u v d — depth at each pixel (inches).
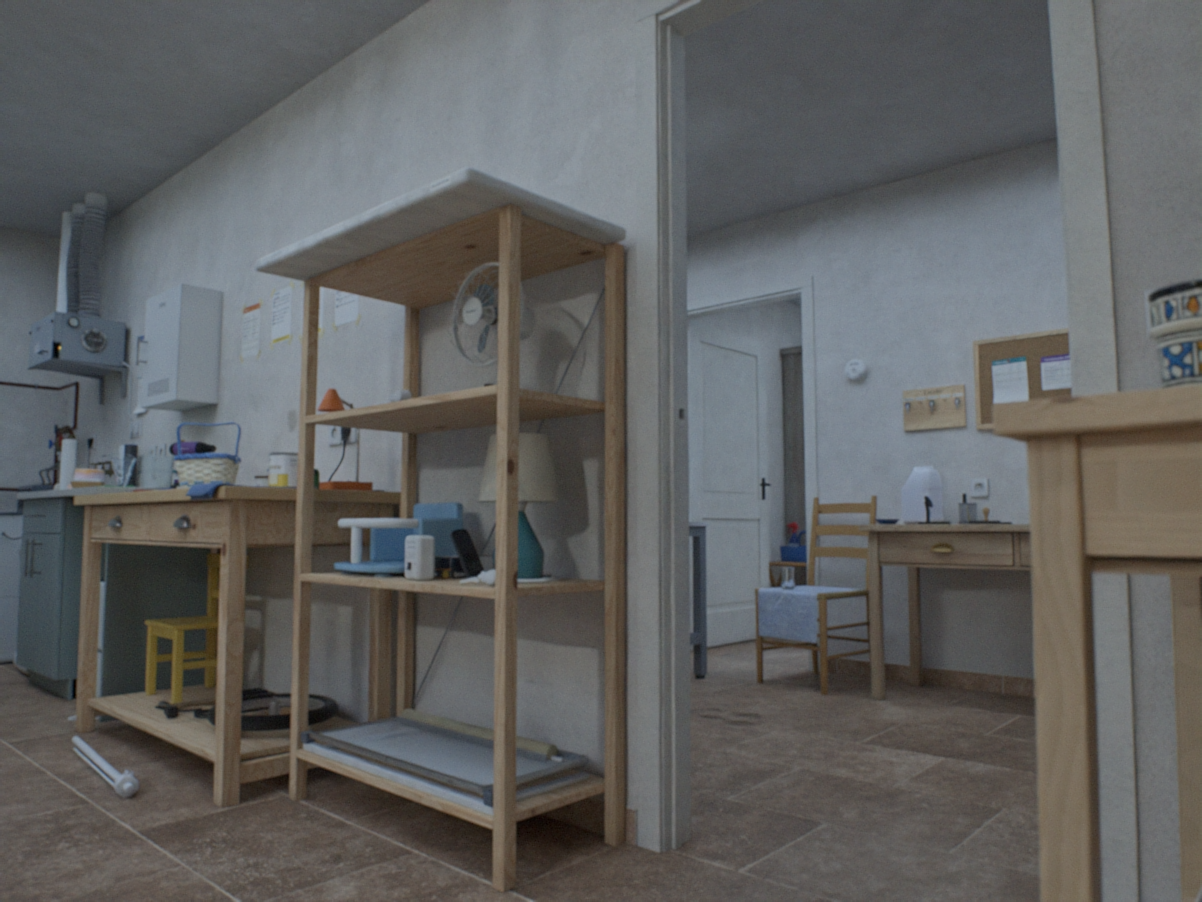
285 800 91.52
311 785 96.98
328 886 69.58
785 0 111.24
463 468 100.29
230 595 90.89
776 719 131.13
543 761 80.79
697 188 174.75
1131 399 25.99
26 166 161.78
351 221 80.43
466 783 73.44
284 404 130.32
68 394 203.10
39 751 109.51
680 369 83.51
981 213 158.42
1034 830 82.09
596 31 90.23
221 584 91.71
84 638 120.72
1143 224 55.02
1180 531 26.04
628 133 86.18
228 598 90.71
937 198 164.25
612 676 80.45
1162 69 54.73
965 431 157.98
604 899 67.53
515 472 72.35
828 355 177.81
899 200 169.43
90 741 115.13
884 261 170.79
